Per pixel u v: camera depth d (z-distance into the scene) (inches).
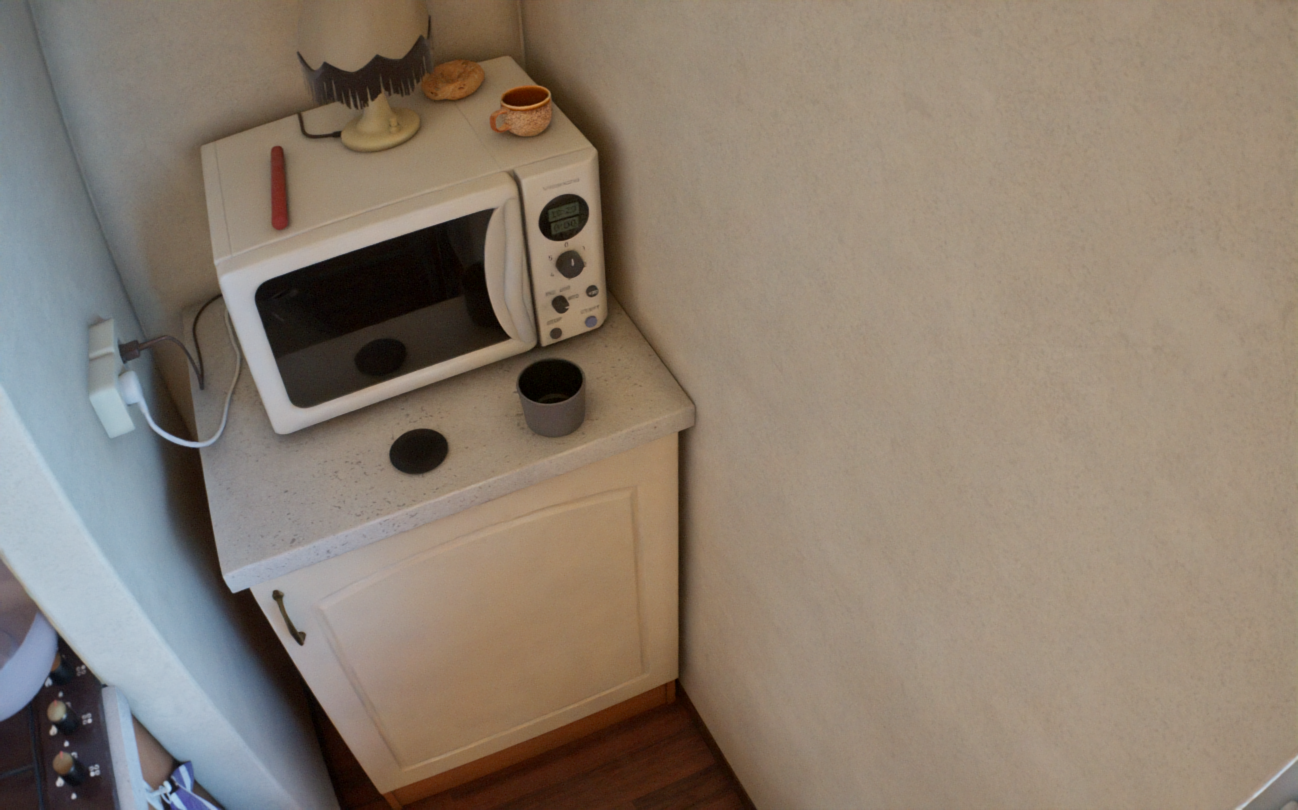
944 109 24.20
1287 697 18.23
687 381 49.52
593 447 48.00
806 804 54.31
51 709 34.10
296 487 45.79
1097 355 21.97
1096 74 18.77
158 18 44.05
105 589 33.72
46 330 33.54
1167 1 16.08
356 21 41.04
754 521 47.26
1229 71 15.36
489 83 52.11
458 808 67.18
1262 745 19.27
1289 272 15.69
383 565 47.40
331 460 47.08
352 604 48.23
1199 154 16.91
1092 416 22.81
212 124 49.86
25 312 31.07
